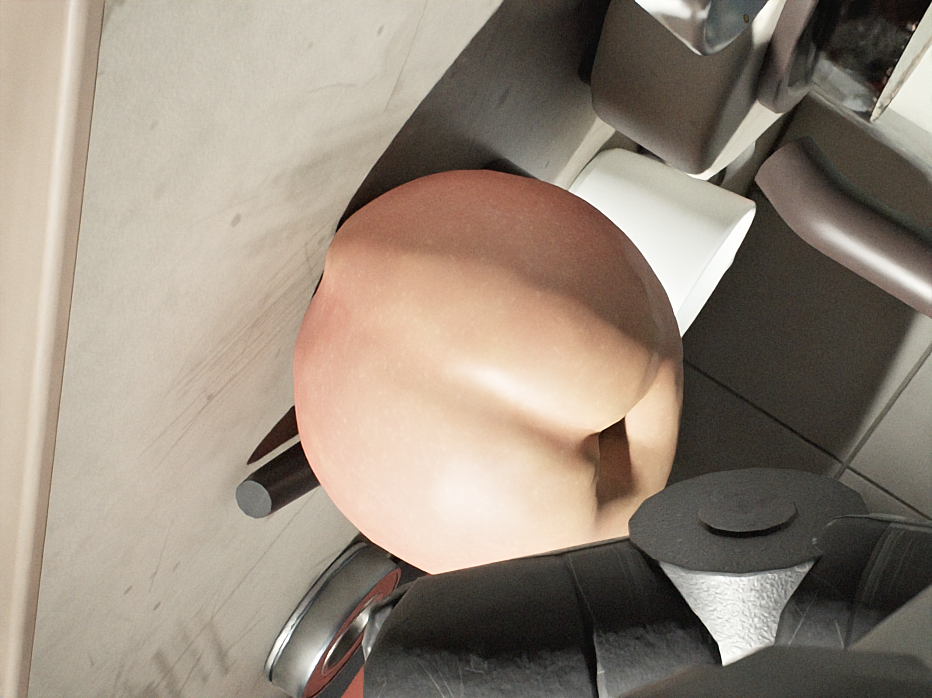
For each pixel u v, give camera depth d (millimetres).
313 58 204
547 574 127
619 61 311
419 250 230
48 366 186
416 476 228
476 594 125
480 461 225
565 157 379
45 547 219
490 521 230
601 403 231
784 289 873
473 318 224
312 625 400
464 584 127
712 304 903
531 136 336
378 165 254
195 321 221
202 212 201
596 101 334
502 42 276
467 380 225
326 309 241
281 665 404
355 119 232
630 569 128
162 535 265
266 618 377
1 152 164
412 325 226
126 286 193
